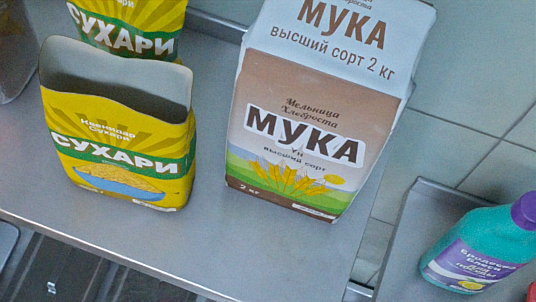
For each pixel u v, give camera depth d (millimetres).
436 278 828
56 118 555
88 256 1309
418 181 867
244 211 688
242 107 539
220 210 689
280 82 493
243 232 681
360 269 1240
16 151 708
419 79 701
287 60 466
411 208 885
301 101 501
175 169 587
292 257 673
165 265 669
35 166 702
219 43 753
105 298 1278
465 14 599
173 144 542
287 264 671
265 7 480
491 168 796
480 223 699
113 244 676
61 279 1294
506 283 854
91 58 548
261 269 669
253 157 608
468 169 816
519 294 849
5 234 1370
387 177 905
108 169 623
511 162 771
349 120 502
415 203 888
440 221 880
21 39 677
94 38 627
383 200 968
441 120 749
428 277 840
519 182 800
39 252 1311
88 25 618
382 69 467
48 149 709
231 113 561
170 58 630
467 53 641
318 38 471
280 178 626
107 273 1362
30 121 719
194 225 683
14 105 725
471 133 750
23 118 720
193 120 567
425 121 762
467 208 881
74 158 620
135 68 545
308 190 625
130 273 1299
